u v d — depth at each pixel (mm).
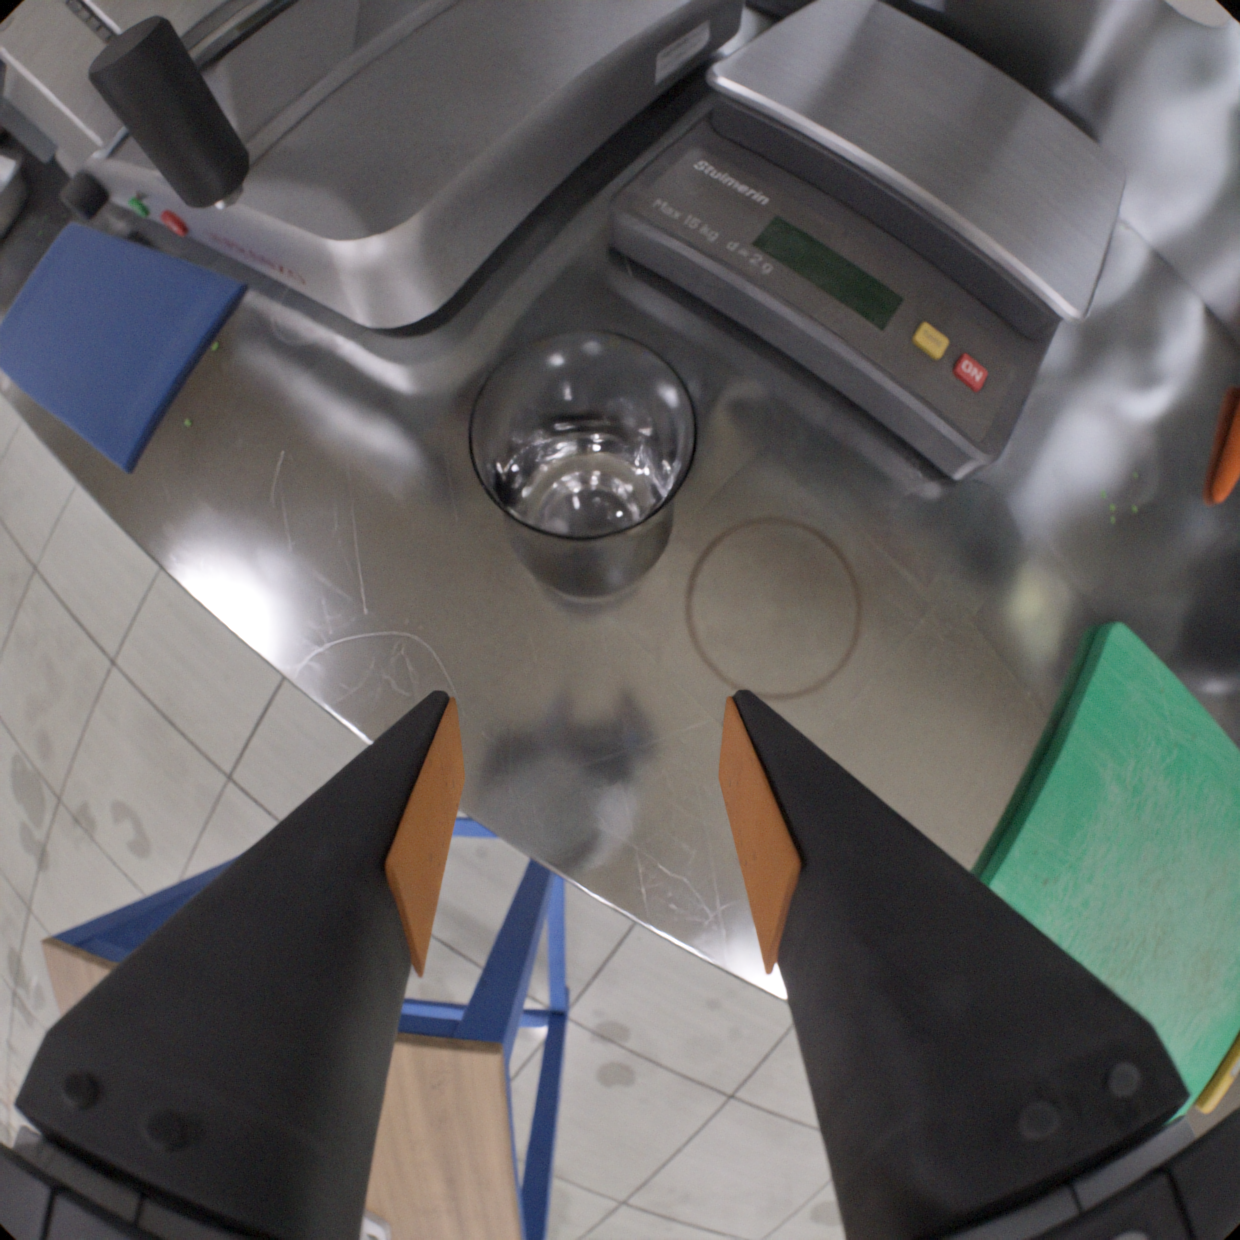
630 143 380
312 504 352
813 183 326
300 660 345
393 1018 71
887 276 325
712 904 339
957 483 363
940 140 279
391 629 347
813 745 103
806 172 321
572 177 376
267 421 356
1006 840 339
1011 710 352
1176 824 332
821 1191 1107
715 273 327
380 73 289
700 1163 1115
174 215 311
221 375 359
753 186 329
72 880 1128
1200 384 380
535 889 682
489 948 1155
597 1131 1120
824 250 325
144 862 1143
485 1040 350
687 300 368
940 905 66
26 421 354
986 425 319
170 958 53
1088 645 356
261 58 200
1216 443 376
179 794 1161
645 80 331
